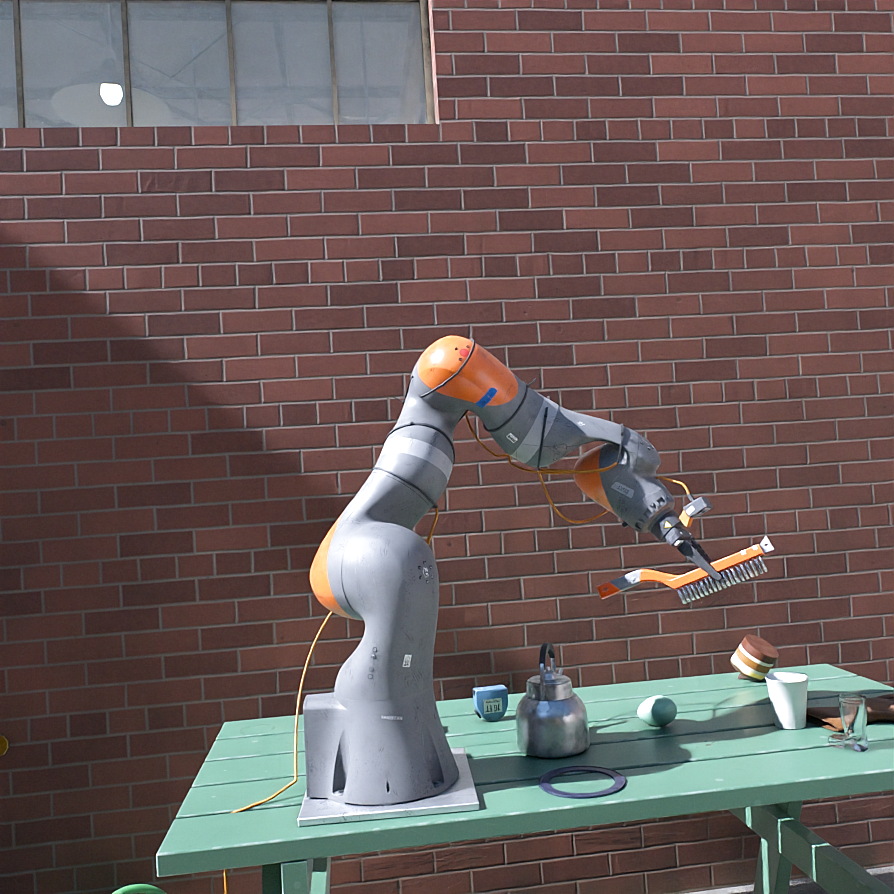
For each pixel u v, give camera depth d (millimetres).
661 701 1690
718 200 2571
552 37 2530
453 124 2479
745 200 2582
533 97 2514
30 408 2294
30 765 2250
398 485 1495
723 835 2477
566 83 2529
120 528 2308
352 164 2436
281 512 2364
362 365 2412
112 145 2355
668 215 2548
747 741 1573
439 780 1398
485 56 2501
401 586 1371
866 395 2600
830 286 2603
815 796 1368
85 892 2252
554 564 2453
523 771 1489
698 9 2593
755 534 2534
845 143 2632
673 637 2487
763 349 2565
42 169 2328
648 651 2475
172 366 2346
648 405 2512
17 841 2237
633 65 2558
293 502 2369
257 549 2351
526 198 2496
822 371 2586
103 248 2338
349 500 2389
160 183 2366
